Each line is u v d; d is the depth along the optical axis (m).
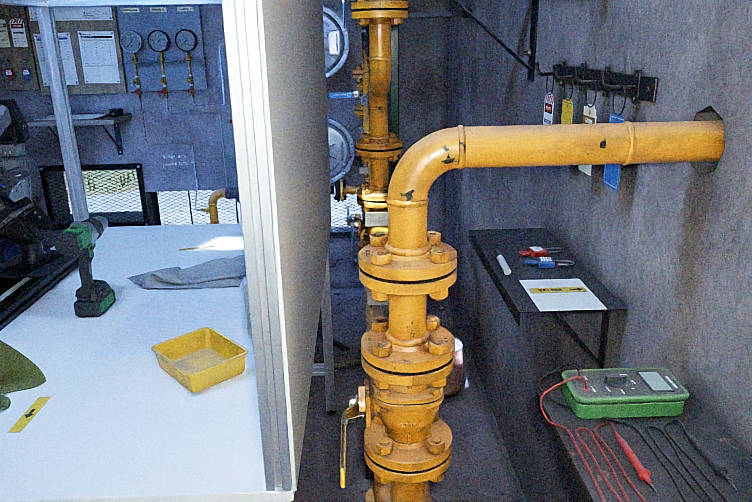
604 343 1.323
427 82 3.432
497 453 2.273
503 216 2.217
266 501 0.943
